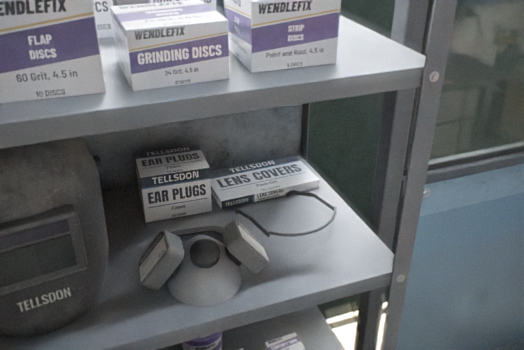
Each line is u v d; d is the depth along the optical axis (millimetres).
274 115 1210
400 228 867
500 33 1777
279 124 1226
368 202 1921
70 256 709
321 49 731
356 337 1269
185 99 637
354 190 1870
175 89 660
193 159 1051
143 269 842
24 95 623
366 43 834
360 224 1035
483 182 1125
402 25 892
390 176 1028
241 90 659
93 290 810
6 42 591
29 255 680
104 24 847
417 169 820
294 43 714
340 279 898
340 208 1084
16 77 611
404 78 737
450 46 1732
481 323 1336
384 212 1067
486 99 1888
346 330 2480
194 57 663
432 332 1276
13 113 595
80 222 736
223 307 840
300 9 695
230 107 663
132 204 1094
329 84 699
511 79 1887
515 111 1967
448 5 703
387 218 1078
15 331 768
